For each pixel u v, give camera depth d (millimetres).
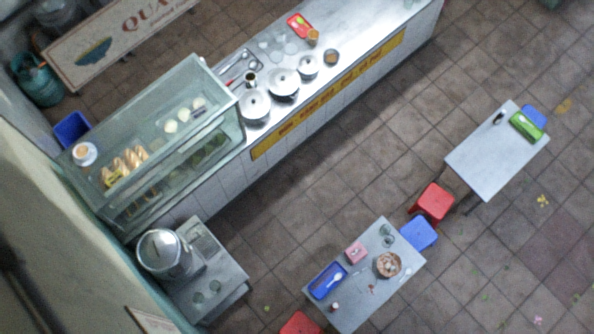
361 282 3644
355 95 4499
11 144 2380
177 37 4860
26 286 1165
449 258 4205
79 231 2396
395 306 4078
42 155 3005
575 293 4110
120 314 1934
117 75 4726
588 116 4636
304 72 3661
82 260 2025
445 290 4120
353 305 3592
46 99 4432
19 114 3239
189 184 3482
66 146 4029
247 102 3536
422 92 4691
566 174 4448
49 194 2375
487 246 4238
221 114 3060
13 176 1971
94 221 3019
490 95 4692
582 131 4585
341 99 4318
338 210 4330
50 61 1962
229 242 4234
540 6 5027
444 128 4578
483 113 4630
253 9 4967
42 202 2119
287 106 3681
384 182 4411
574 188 4407
